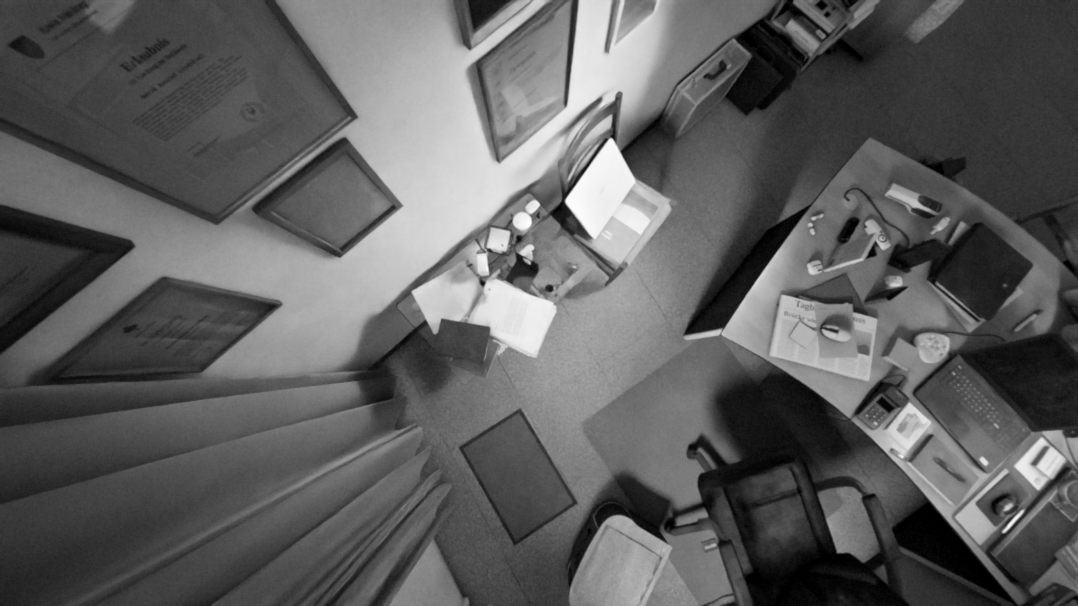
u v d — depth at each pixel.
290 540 1.021
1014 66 2.458
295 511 1.005
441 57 0.809
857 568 1.465
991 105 2.418
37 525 0.562
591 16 1.071
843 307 1.455
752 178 2.346
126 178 0.551
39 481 0.609
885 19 2.208
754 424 2.130
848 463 2.098
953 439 1.403
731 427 2.127
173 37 0.476
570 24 1.013
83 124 0.479
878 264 1.504
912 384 1.435
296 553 0.936
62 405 0.692
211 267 0.808
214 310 0.899
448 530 2.050
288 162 0.727
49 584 0.612
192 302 0.830
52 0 0.388
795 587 1.471
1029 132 2.390
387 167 0.956
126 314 0.726
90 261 0.607
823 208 1.539
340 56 0.654
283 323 1.168
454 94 0.924
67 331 0.689
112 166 0.536
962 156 2.366
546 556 2.030
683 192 2.333
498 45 0.901
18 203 0.502
